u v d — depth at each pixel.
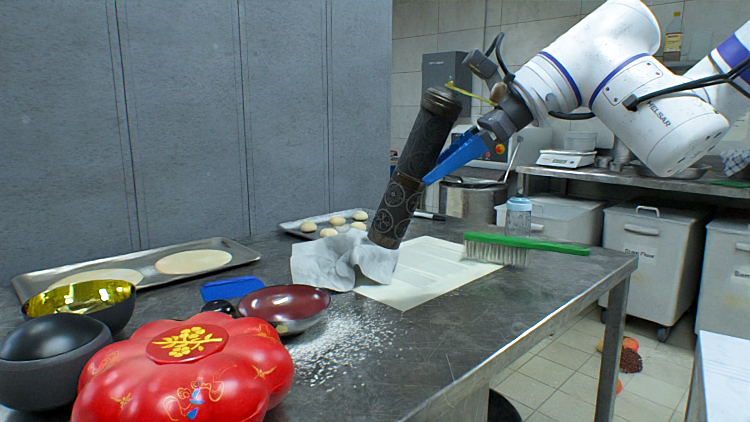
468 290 0.928
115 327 0.676
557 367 2.144
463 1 3.648
